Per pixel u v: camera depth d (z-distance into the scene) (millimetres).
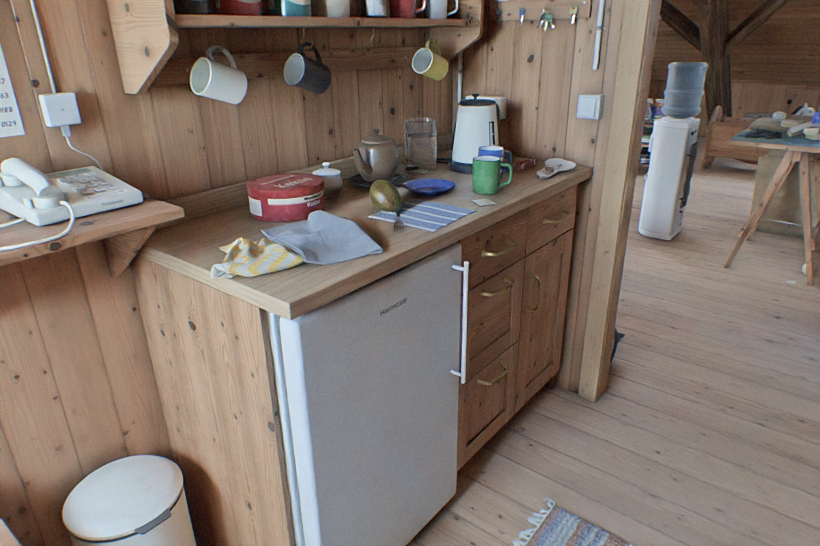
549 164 1885
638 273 3345
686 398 2204
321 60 1457
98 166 1224
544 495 1752
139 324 1384
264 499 1271
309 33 1579
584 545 1572
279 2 1319
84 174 1134
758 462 1873
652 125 5448
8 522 1250
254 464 1247
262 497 1274
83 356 1295
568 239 1970
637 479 1809
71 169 1184
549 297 1979
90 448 1360
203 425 1354
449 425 1565
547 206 1770
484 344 1668
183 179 1386
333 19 1361
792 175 3642
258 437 1194
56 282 1213
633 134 1800
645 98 1806
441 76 1828
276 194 1357
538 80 1940
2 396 1182
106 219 1019
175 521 1297
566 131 1935
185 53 1316
